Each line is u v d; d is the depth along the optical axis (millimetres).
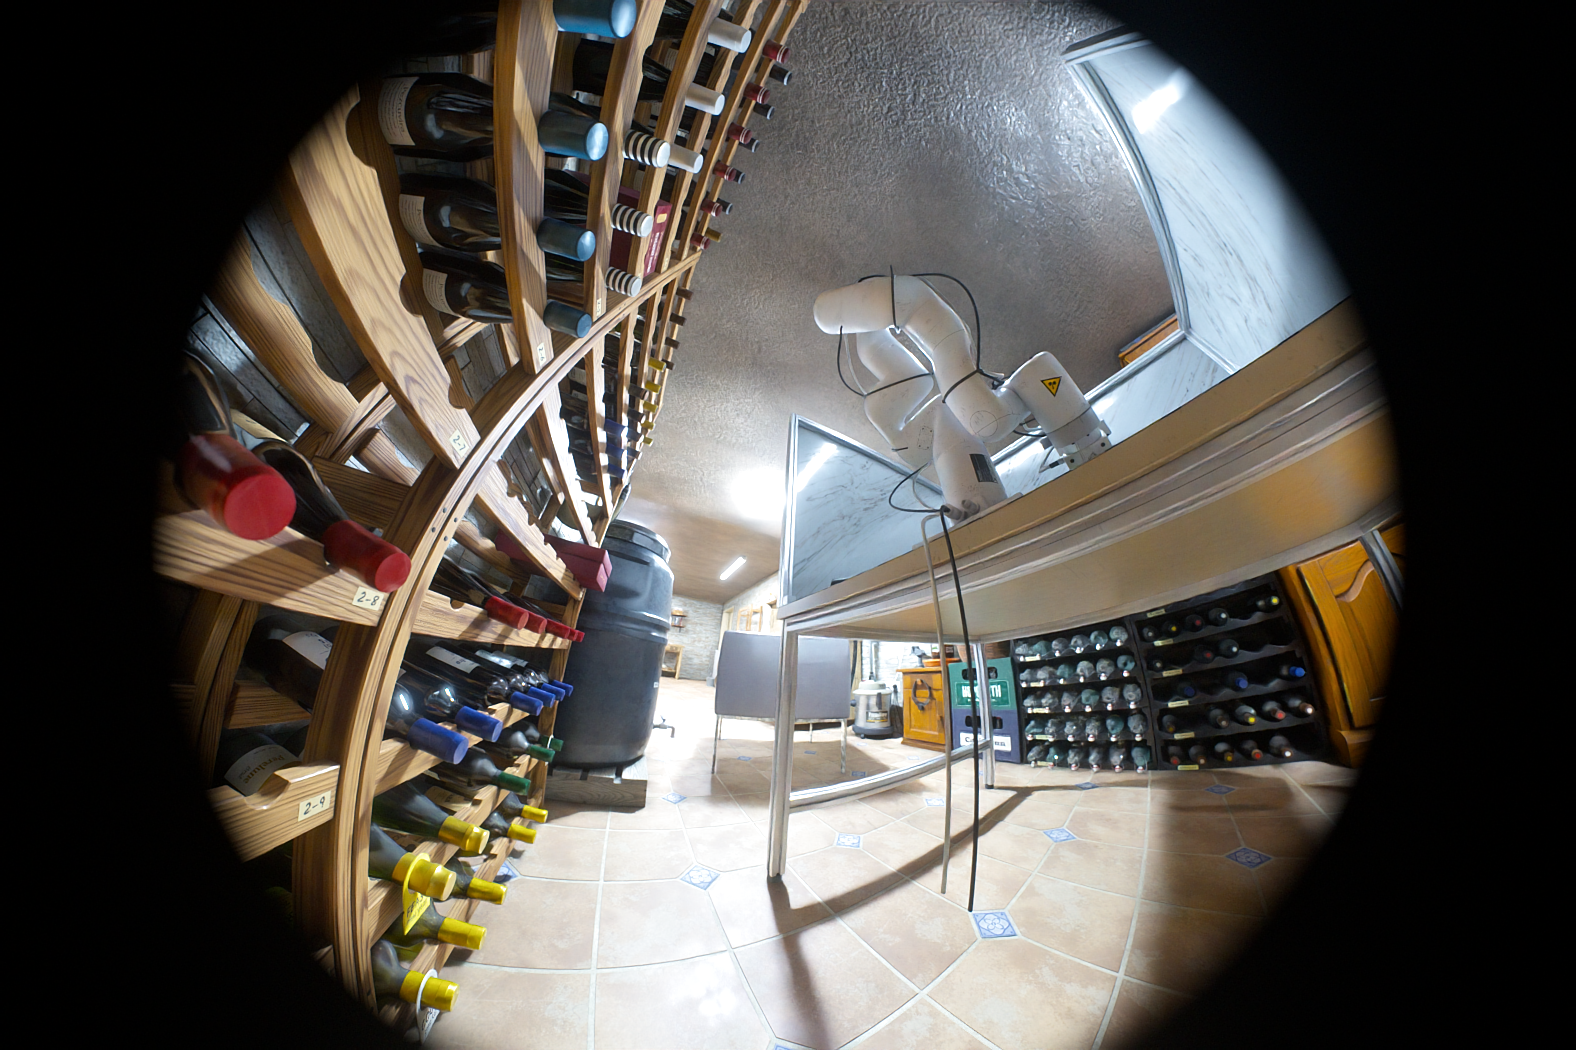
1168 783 344
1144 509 133
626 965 157
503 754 393
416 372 102
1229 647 342
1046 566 225
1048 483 210
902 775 641
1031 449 1020
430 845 113
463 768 254
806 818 705
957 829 548
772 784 532
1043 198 446
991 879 320
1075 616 712
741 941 240
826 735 1903
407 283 119
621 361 533
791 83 306
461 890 157
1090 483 172
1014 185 448
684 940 227
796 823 672
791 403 1565
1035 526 225
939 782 907
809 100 351
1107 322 738
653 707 952
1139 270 485
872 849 518
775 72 211
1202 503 100
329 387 88
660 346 777
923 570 348
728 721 2221
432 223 90
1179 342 408
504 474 467
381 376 82
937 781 921
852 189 604
